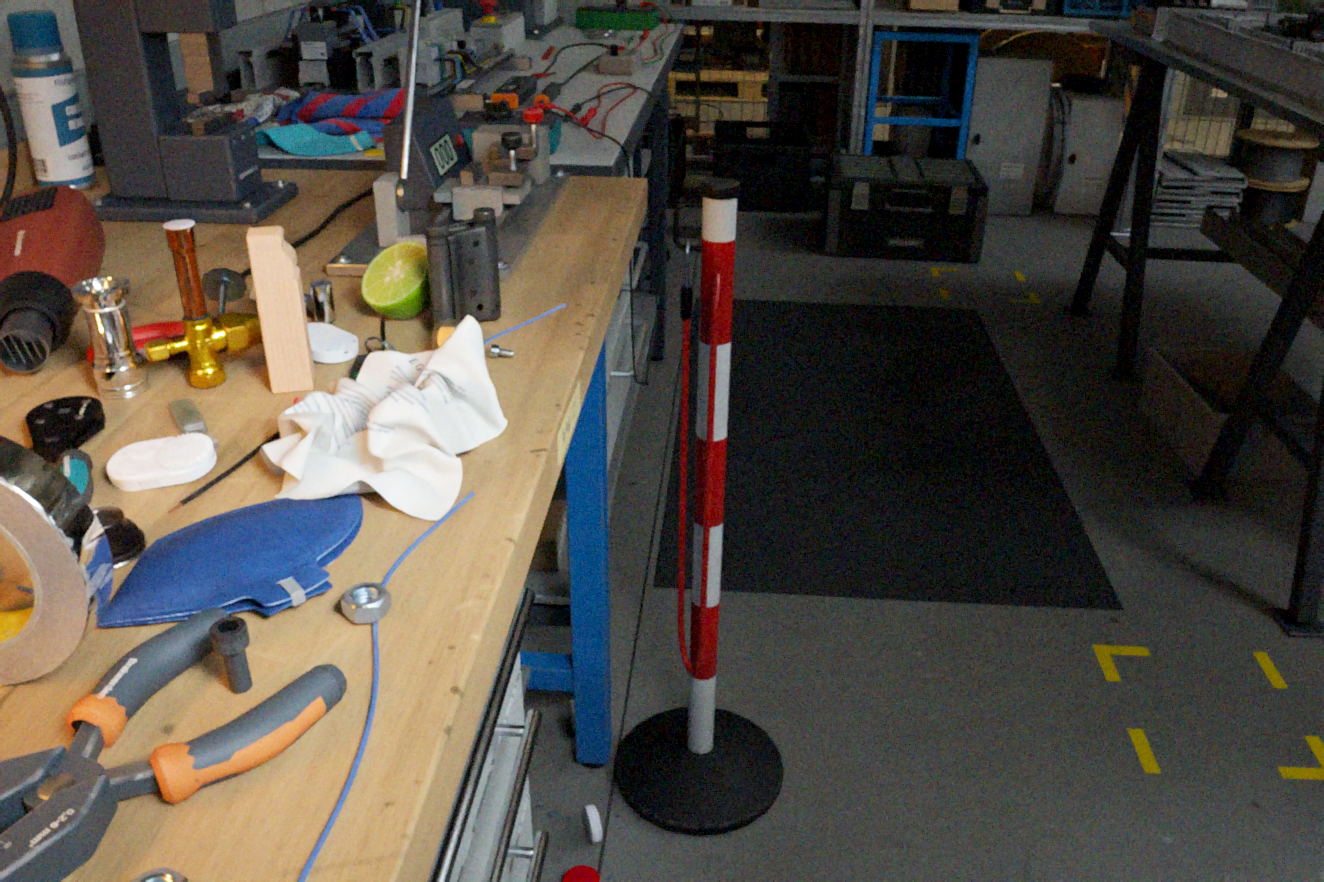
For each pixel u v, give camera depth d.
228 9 1.088
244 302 0.919
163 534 0.596
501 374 0.792
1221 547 2.231
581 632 1.537
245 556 0.550
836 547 2.213
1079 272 3.799
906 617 2.013
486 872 0.699
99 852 0.400
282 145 1.406
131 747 0.450
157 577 0.538
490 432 0.704
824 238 4.029
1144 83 2.877
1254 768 1.666
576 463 1.409
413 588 0.555
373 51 1.657
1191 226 4.314
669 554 2.184
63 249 0.851
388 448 0.636
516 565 0.600
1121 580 2.123
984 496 2.401
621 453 2.151
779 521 2.300
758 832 1.554
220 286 0.903
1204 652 1.923
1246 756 1.689
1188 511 2.360
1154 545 2.237
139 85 1.090
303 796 0.428
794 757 1.689
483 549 0.588
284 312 0.733
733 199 1.230
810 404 2.807
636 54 2.005
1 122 1.247
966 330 3.280
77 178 1.238
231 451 0.683
